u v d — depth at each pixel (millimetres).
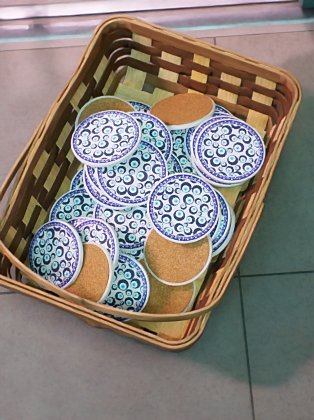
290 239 1563
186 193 1484
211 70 1580
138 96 1645
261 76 1538
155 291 1503
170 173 1545
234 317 1521
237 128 1549
